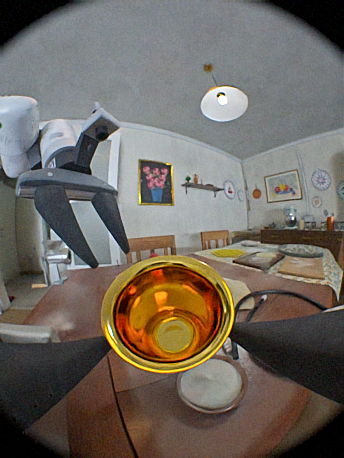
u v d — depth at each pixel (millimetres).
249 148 1917
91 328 220
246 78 586
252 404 51
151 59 491
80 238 102
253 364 117
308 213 1395
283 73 354
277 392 52
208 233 1263
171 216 1716
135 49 370
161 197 1638
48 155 109
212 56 434
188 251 1852
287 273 400
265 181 2061
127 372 127
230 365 114
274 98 706
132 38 261
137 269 109
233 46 287
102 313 70
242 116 1160
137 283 109
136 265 110
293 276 374
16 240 1807
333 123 522
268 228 1839
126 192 1442
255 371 102
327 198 1068
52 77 351
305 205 1437
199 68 584
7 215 1475
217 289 87
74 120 1019
